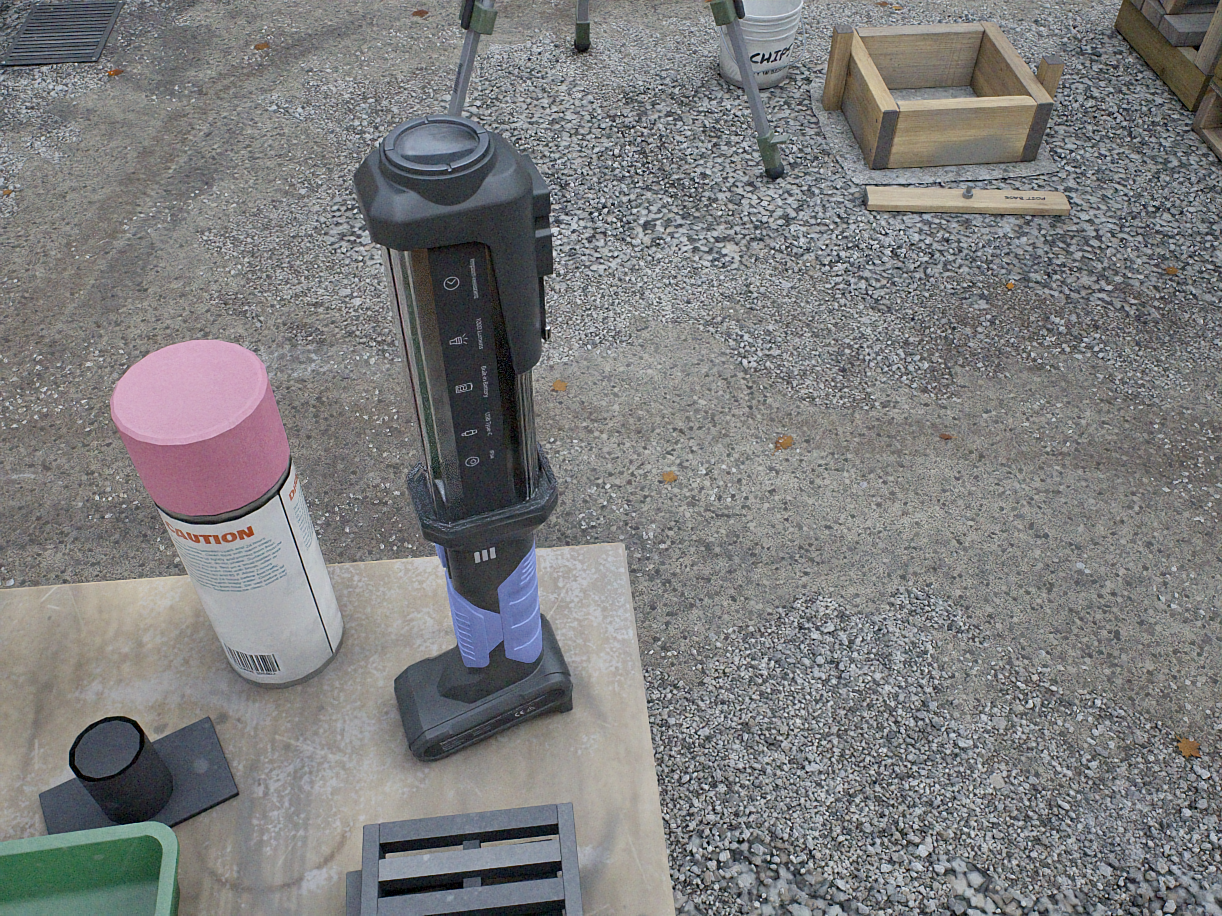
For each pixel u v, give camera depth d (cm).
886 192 228.1
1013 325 201.9
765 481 174.9
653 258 215.4
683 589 160.4
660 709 147.0
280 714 60.0
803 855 132.7
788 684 149.6
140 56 270.4
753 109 224.6
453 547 46.2
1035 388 190.2
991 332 200.5
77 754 52.7
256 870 54.0
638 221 224.3
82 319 201.5
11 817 55.9
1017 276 212.4
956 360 195.3
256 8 289.0
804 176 236.0
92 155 239.4
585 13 261.8
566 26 282.5
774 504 171.7
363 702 60.5
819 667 151.6
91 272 211.1
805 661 151.6
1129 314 204.8
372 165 35.4
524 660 55.7
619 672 61.9
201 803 56.0
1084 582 161.6
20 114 251.4
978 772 141.0
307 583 56.8
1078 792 139.1
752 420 184.4
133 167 236.3
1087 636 155.1
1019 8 291.1
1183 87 256.6
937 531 168.1
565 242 219.2
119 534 166.8
